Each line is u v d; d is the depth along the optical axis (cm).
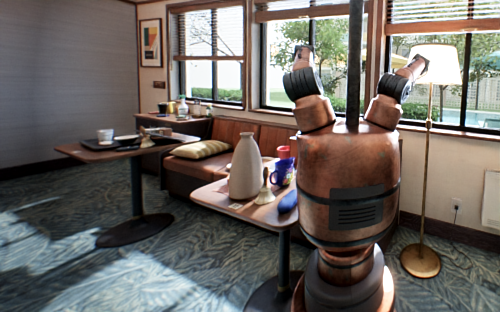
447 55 132.4
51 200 208.7
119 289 126.4
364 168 62.1
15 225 173.5
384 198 66.0
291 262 150.8
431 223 185.2
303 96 72.3
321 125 72.5
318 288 71.0
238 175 94.8
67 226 175.1
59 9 267.5
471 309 124.5
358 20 72.6
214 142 234.5
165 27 306.9
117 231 169.1
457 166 176.9
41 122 261.2
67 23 273.5
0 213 186.8
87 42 289.0
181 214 197.1
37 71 256.5
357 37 72.9
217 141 239.5
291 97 71.5
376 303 75.0
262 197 95.4
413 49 142.2
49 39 262.5
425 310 122.7
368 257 76.0
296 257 155.3
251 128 236.7
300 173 66.4
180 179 210.8
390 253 163.1
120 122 322.0
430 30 181.2
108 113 310.4
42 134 262.4
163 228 176.7
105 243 157.7
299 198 66.9
